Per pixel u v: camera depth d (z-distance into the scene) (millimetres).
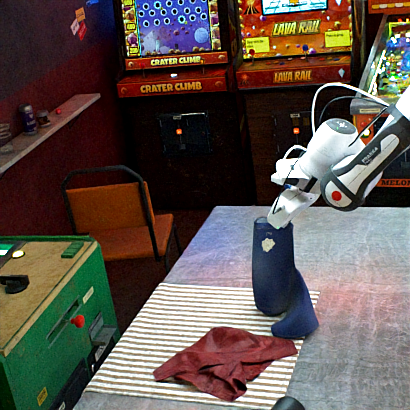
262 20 4081
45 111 3748
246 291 2100
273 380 1718
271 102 4168
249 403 1655
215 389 1712
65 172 4185
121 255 3324
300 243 2330
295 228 2431
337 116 4103
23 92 3766
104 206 3182
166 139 4619
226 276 2203
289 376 1723
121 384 1784
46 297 2089
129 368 1839
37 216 3882
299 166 1712
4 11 3608
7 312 2042
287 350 1807
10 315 2025
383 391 1636
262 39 4116
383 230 2332
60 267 2248
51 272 2226
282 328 1864
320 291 2053
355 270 2131
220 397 1685
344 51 4005
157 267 4141
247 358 1775
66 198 3145
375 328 1857
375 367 1716
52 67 4057
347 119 4095
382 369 1706
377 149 1510
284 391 1676
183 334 1944
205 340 1868
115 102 4860
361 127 3340
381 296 1987
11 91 3658
